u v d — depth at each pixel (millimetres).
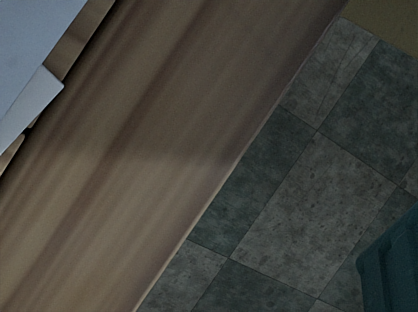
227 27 270
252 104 287
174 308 1391
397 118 1458
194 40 266
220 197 1339
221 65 275
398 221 116
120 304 296
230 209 1359
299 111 1343
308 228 1464
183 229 296
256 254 1430
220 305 1440
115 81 258
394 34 531
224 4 265
